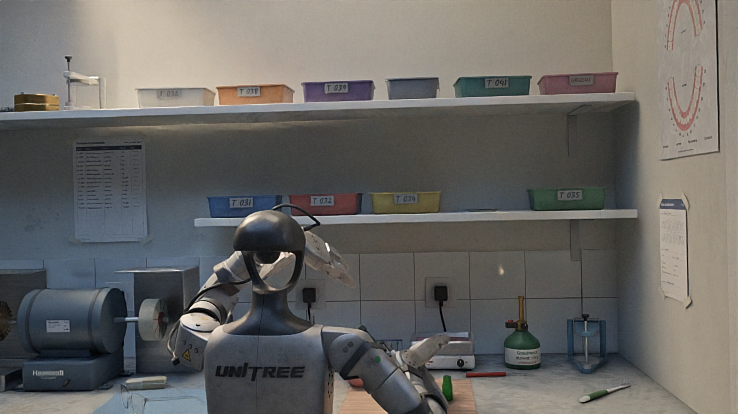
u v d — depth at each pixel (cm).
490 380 162.3
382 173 192.0
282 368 111.4
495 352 189.5
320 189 193.1
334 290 192.3
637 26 166.4
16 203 198.8
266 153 194.0
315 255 138.7
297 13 193.2
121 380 170.2
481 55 190.0
